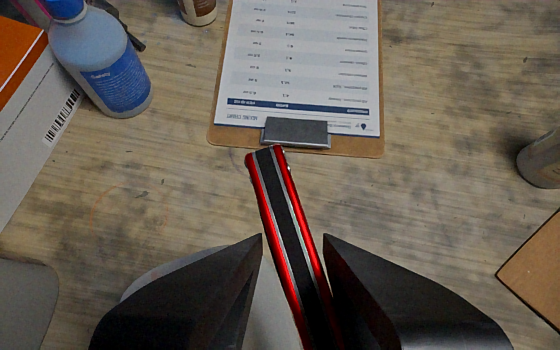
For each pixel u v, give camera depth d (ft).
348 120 1.527
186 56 1.652
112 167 1.445
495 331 0.219
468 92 1.604
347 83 1.597
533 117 1.560
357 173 1.453
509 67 1.655
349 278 0.333
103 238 1.341
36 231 1.347
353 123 1.522
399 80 1.622
